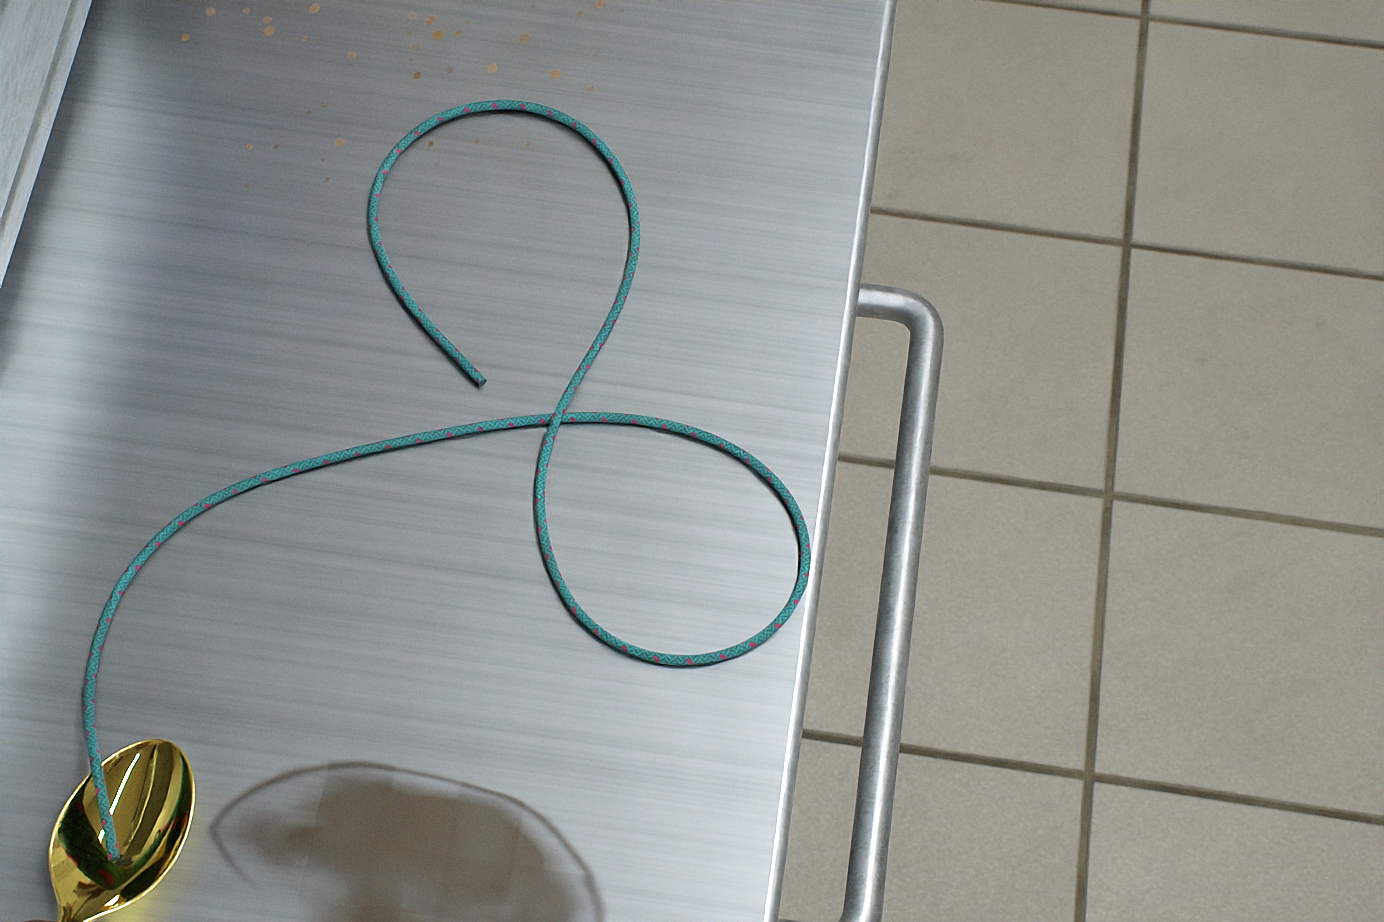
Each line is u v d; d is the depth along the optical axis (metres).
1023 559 1.877
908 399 0.997
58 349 0.863
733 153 0.910
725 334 0.874
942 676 1.831
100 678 0.807
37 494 0.837
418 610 0.821
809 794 1.785
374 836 0.784
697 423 0.857
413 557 0.830
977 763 1.802
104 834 0.771
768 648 0.819
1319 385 1.956
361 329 0.870
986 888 1.757
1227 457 1.924
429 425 0.854
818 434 0.857
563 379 0.864
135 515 0.834
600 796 0.793
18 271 0.877
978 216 2.020
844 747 1.802
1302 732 1.820
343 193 0.897
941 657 1.838
